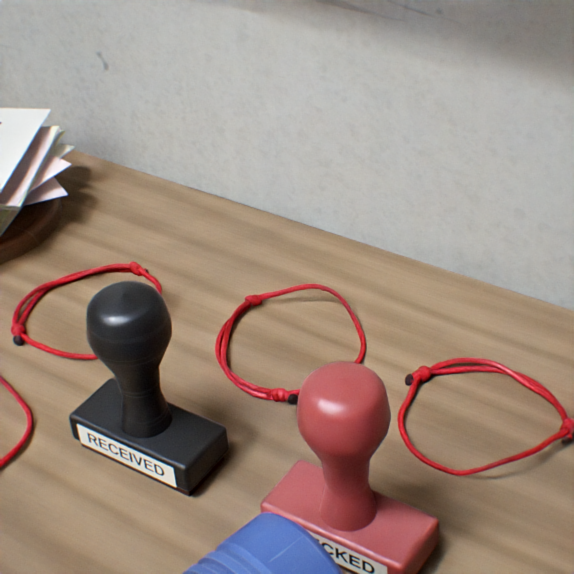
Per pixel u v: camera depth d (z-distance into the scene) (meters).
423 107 0.465
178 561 0.382
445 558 0.377
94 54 0.554
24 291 0.500
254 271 0.501
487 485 0.400
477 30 0.433
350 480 0.356
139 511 0.400
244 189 0.547
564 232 0.460
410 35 0.450
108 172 0.570
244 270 0.502
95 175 0.569
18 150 0.516
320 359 0.455
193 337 0.470
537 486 0.398
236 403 0.438
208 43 0.510
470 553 0.378
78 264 0.513
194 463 0.395
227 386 0.446
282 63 0.493
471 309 0.473
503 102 0.443
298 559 0.324
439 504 0.394
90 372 0.457
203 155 0.550
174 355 0.462
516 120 0.444
